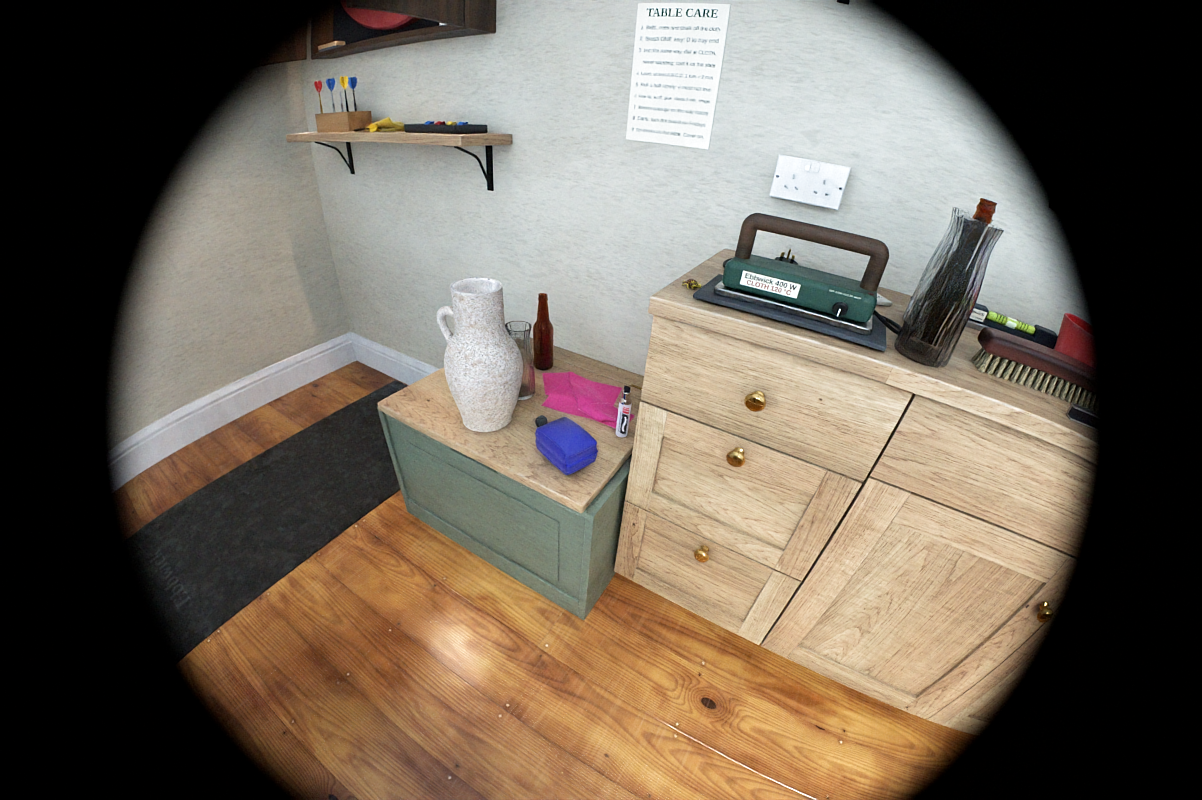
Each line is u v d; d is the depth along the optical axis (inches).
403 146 53.20
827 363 24.23
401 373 78.37
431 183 53.98
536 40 38.47
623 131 39.31
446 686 38.25
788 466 29.48
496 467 38.02
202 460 58.42
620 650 42.63
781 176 33.64
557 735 35.70
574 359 54.20
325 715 34.50
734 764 34.35
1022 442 20.89
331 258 73.33
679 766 34.15
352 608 43.47
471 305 33.76
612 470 38.16
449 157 50.56
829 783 32.75
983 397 20.63
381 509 54.88
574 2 34.96
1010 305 30.25
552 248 49.84
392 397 44.65
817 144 32.20
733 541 35.54
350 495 56.07
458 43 42.29
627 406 39.82
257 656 37.63
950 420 22.58
